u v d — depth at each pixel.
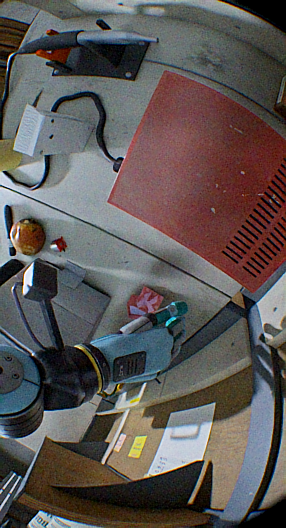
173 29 0.096
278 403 0.135
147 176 0.173
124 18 0.096
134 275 0.408
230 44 0.078
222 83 0.141
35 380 0.111
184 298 0.388
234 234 0.166
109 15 0.093
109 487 0.120
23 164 0.360
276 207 0.130
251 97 0.136
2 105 0.274
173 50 0.133
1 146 0.287
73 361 0.146
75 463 0.307
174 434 0.321
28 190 0.395
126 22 0.105
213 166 0.141
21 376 0.106
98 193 0.337
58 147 0.233
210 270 0.329
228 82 0.138
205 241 0.185
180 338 0.230
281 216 0.131
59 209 0.392
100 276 0.450
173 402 0.449
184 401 0.402
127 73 0.182
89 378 0.142
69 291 0.432
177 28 0.092
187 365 0.464
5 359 0.113
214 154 0.135
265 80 0.098
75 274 0.475
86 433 1.011
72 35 0.097
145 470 0.270
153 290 0.410
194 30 0.083
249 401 0.203
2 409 0.078
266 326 0.246
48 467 0.182
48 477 0.133
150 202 0.188
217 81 0.143
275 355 0.210
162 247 0.346
